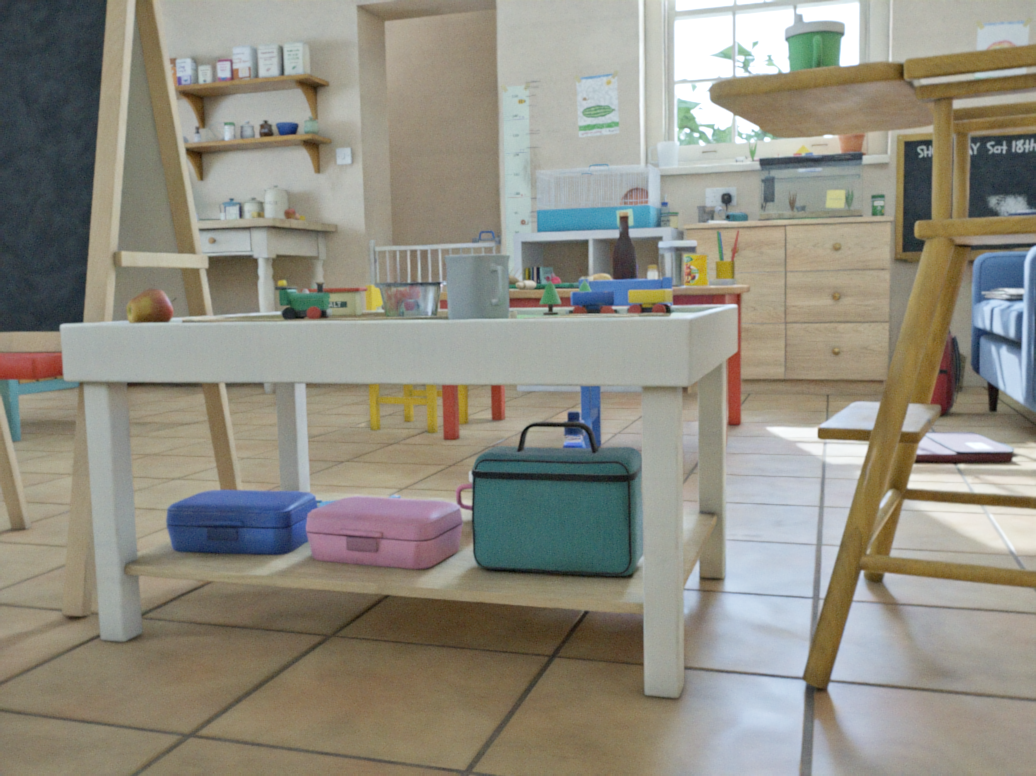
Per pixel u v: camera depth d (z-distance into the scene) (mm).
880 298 4346
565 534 1352
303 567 1444
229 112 5714
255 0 5592
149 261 1728
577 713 1202
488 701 1242
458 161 6615
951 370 3686
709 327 1343
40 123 1717
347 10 5435
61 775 1074
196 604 1656
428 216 6718
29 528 2227
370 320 1401
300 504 1549
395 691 1279
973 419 3602
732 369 3568
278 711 1226
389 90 6707
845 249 4367
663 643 1232
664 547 1219
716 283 3412
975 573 1181
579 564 1354
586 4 5047
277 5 5555
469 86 6539
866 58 4858
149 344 1389
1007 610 1538
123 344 1401
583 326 1201
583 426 1382
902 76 1190
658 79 5127
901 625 1481
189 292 1926
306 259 5666
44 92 1721
